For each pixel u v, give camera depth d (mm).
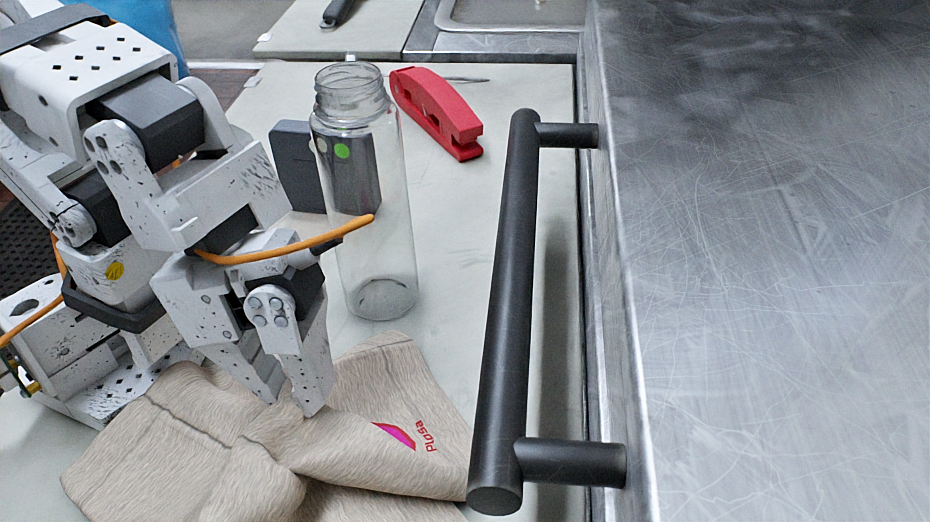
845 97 421
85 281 339
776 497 215
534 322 436
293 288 294
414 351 405
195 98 273
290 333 298
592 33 555
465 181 567
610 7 557
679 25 522
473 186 561
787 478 220
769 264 302
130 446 358
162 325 373
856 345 263
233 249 297
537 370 405
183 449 354
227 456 343
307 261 297
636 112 416
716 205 338
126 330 355
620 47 493
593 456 260
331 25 837
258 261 290
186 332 311
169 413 363
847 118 401
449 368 409
